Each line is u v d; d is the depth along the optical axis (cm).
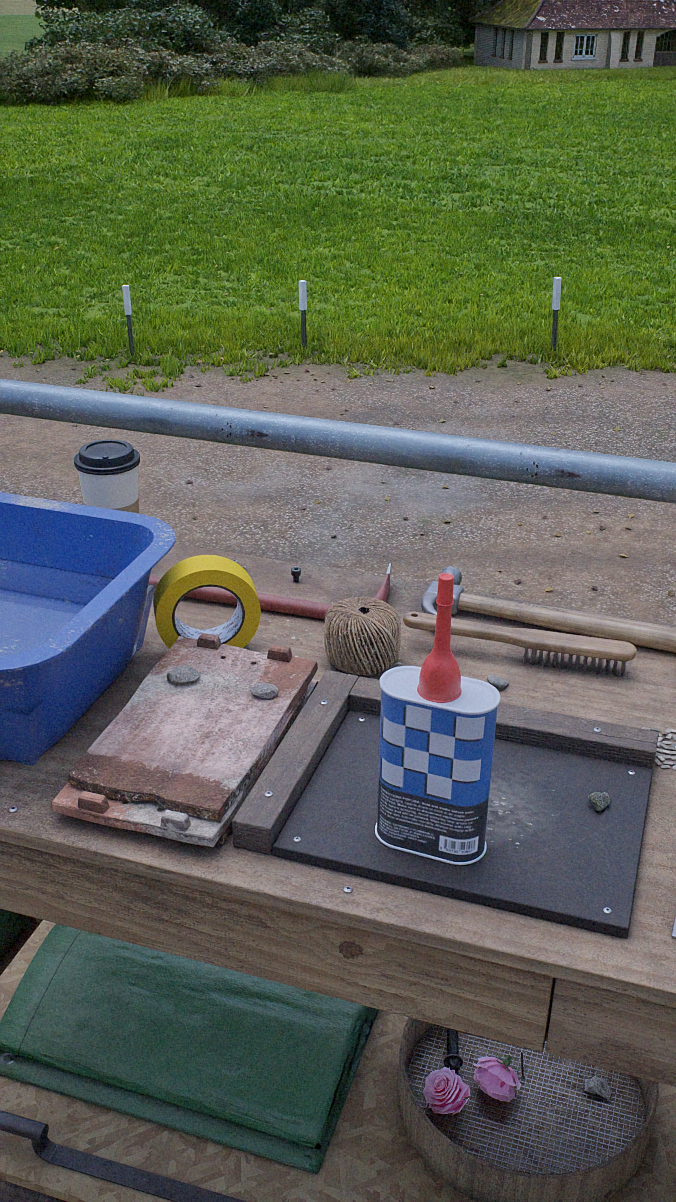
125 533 132.3
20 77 3721.4
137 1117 153.0
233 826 104.9
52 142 2818.1
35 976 166.0
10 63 3904.7
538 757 116.3
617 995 95.7
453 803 99.4
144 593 129.3
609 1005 96.6
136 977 164.4
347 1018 158.4
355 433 145.2
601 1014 97.3
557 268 1716.1
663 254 1799.9
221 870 103.5
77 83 3813.8
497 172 2506.0
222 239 1847.6
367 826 106.9
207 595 145.0
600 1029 98.2
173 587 128.2
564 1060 161.1
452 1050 160.1
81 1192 143.7
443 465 142.6
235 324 1414.0
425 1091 153.4
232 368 1262.7
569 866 102.4
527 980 98.3
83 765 110.4
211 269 1670.2
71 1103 154.8
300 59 4779.8
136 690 128.5
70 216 2018.1
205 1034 157.7
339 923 100.0
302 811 108.7
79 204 2091.1
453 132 3079.9
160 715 117.8
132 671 131.9
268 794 107.5
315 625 141.2
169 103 3764.5
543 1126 151.9
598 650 130.3
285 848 104.2
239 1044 156.4
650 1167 147.4
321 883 102.1
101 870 109.0
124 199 2148.7
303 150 2735.6
